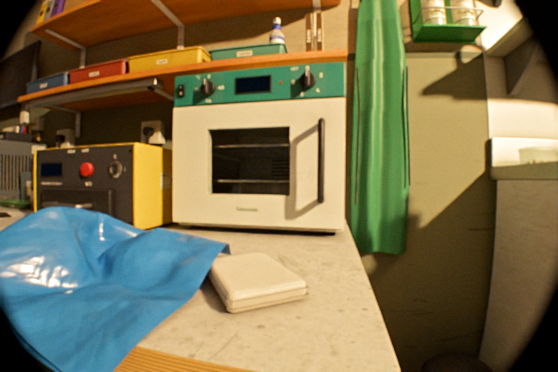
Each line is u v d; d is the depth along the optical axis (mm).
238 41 918
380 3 784
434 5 702
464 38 742
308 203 453
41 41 1053
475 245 763
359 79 809
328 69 445
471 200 766
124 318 169
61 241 222
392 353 144
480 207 760
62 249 219
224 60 670
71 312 167
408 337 808
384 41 788
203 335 165
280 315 194
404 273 811
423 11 733
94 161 485
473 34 711
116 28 941
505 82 732
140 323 164
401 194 767
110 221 301
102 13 834
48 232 218
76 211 260
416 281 803
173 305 192
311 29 669
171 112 977
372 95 780
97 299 186
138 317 169
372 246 793
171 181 572
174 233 302
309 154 451
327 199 446
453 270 778
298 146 455
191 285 225
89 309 174
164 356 142
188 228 544
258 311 200
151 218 507
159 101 970
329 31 850
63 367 122
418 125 797
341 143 440
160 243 273
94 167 486
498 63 735
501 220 684
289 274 231
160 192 535
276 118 463
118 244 274
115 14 850
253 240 440
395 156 777
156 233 285
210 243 288
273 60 643
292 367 136
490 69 742
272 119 464
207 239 301
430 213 793
